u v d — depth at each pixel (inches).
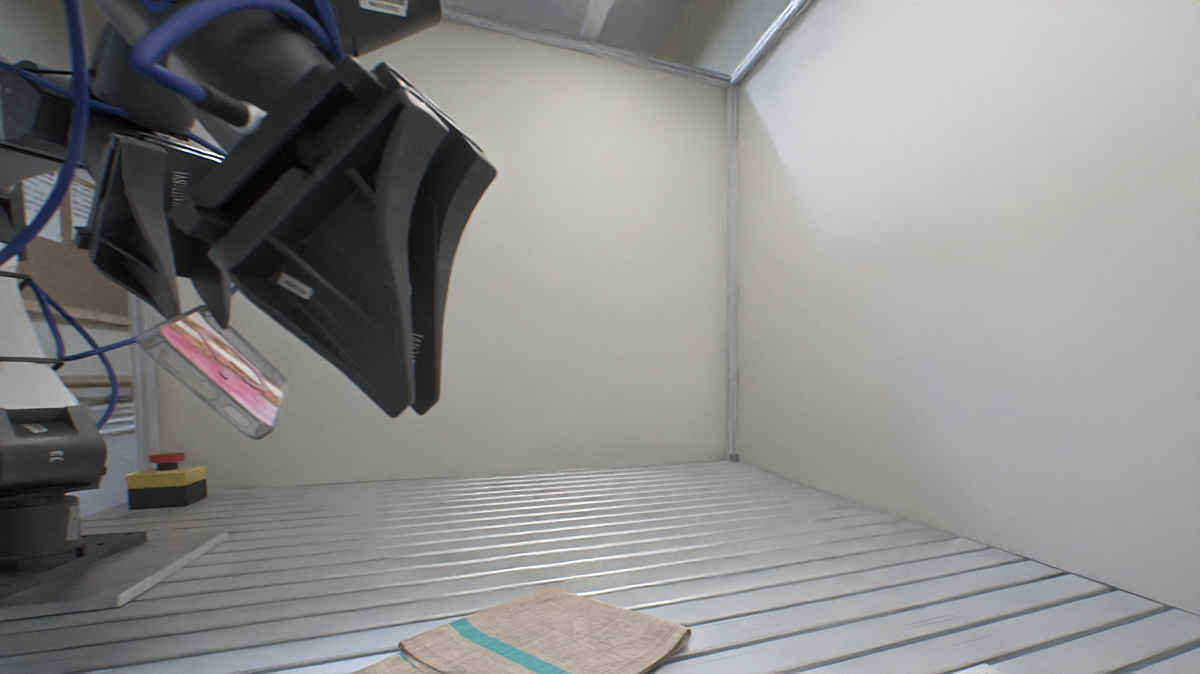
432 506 33.46
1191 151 18.39
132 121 16.74
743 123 49.93
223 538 25.81
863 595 20.18
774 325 45.35
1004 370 25.30
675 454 51.09
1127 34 20.14
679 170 49.69
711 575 22.32
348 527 28.66
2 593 17.91
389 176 8.10
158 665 14.84
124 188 14.93
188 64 8.16
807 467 41.10
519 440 45.36
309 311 8.80
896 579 21.80
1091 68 21.37
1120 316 20.60
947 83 28.04
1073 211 22.17
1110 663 15.35
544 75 44.54
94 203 15.29
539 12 89.20
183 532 27.40
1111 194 20.80
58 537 20.32
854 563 23.67
